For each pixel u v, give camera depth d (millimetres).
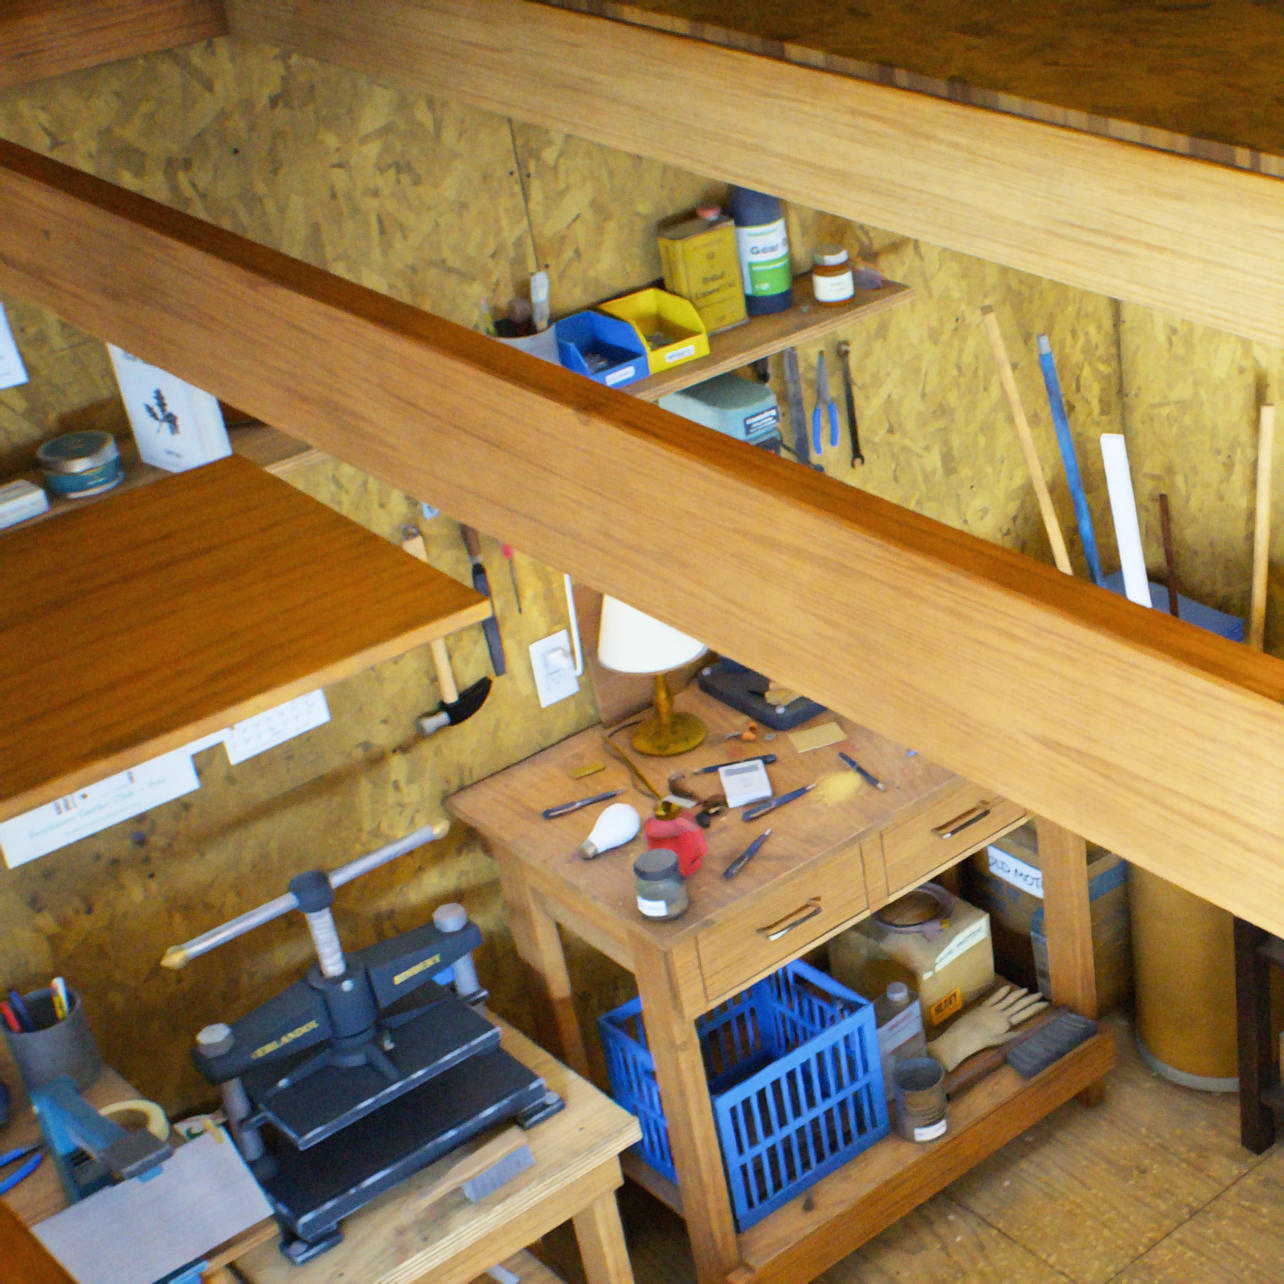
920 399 4117
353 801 3542
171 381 2872
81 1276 2656
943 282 4063
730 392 3590
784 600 1395
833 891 3553
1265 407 4034
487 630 3589
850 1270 3990
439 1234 3242
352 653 1186
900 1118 3948
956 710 1312
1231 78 1976
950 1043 4153
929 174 2091
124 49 2883
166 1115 3489
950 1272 3972
